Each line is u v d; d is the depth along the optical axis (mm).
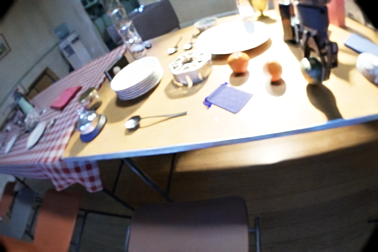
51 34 3151
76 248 649
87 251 1062
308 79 357
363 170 744
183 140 420
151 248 554
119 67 800
